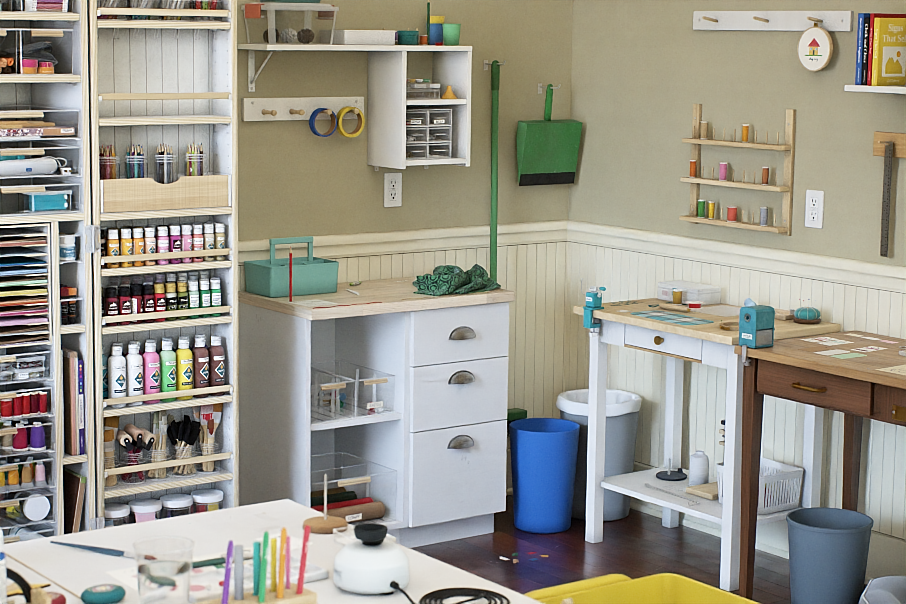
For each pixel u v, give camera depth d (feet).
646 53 20.058
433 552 18.862
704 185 19.483
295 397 18.006
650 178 20.158
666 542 19.340
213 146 16.934
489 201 20.645
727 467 17.548
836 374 15.903
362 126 19.309
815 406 18.049
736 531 17.615
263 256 18.960
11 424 16.047
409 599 7.983
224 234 16.777
